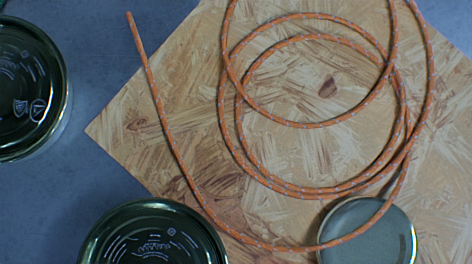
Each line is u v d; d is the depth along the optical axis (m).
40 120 0.557
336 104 0.586
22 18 0.600
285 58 0.590
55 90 0.559
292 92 0.588
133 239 0.547
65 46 0.597
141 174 0.586
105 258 0.547
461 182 0.579
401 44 0.589
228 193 0.583
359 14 0.592
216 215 0.582
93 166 0.589
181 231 0.546
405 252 0.566
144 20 0.597
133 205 0.545
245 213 0.581
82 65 0.595
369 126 0.584
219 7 0.595
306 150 0.584
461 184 0.579
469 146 0.581
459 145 0.581
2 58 0.561
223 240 0.580
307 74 0.589
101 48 0.596
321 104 0.587
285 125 0.586
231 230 0.577
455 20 0.591
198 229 0.546
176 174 0.585
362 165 0.582
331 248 0.567
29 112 0.557
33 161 0.590
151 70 0.592
